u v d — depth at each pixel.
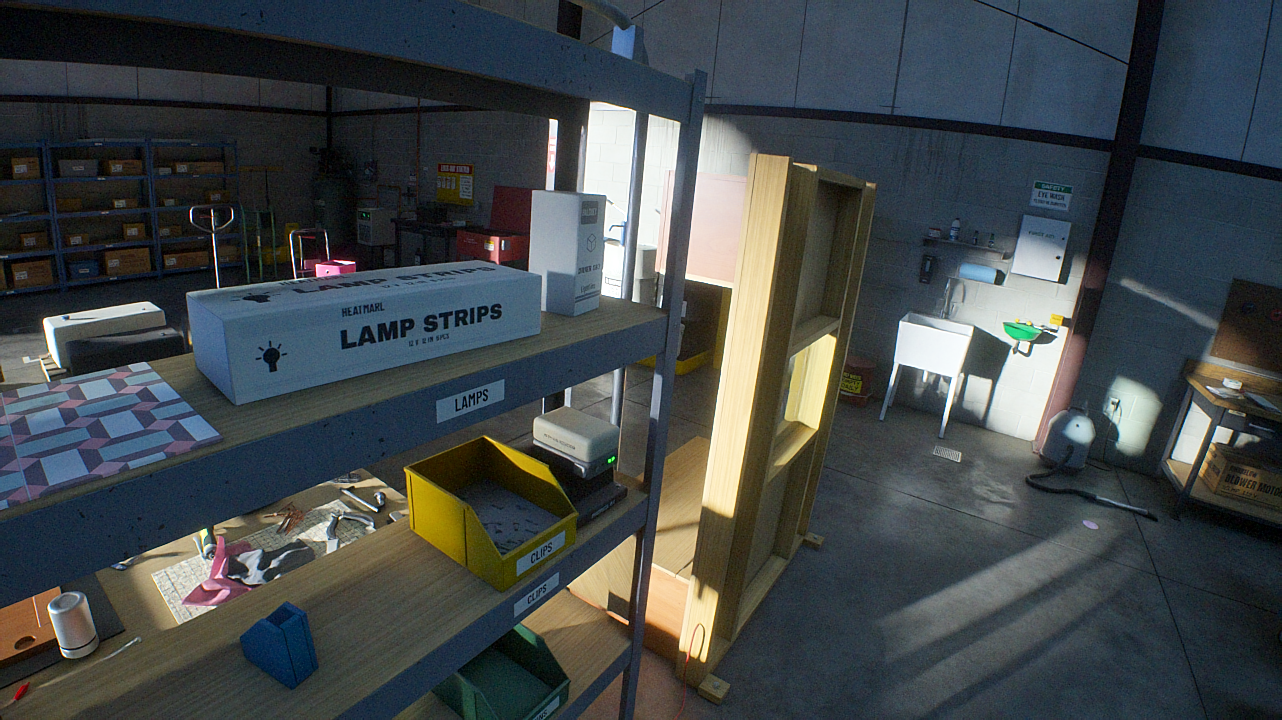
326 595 0.621
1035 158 4.020
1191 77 3.392
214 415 0.388
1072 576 2.711
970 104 4.317
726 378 1.630
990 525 3.170
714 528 1.766
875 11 4.545
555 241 0.743
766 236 1.475
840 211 2.213
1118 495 3.629
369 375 0.497
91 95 6.173
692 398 4.712
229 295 0.451
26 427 0.324
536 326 0.665
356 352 0.484
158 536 0.319
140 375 0.432
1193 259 3.547
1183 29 3.341
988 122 4.284
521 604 0.689
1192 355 3.668
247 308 0.418
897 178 4.641
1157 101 3.563
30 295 5.711
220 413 0.393
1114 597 2.543
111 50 0.377
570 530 0.763
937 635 2.283
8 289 5.465
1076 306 4.073
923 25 4.357
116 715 0.419
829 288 2.307
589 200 0.735
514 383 0.586
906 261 4.753
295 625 0.488
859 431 4.371
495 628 0.656
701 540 1.803
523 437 3.743
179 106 7.047
